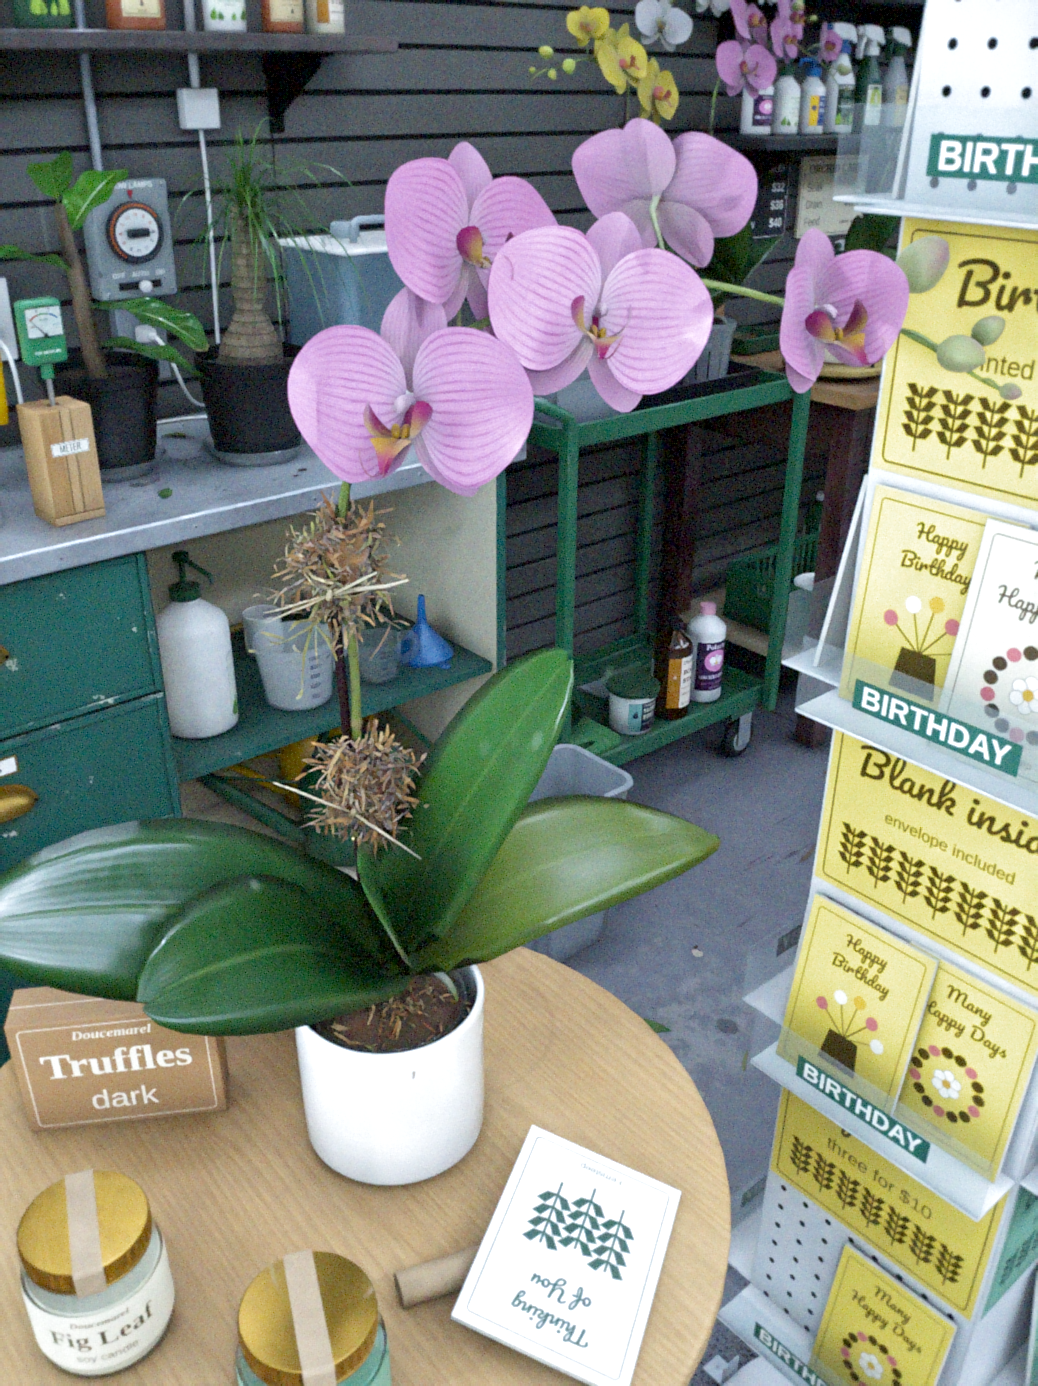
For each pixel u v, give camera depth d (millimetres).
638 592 2988
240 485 1710
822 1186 1041
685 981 2109
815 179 2931
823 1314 1059
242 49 1734
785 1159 1069
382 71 2103
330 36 1813
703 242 629
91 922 638
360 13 2038
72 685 1594
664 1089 891
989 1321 976
